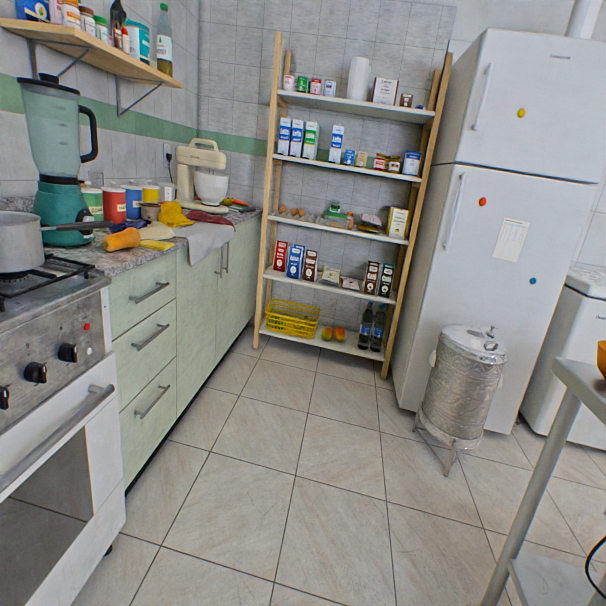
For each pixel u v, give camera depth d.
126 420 1.201
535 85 1.541
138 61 1.379
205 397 2.010
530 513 0.996
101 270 0.931
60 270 0.930
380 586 1.224
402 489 1.624
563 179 1.679
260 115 2.458
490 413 2.026
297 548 1.301
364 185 2.467
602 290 1.810
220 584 1.154
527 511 0.999
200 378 1.855
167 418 1.524
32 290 0.724
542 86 1.537
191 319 1.623
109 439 1.021
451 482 1.709
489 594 1.120
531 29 2.054
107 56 1.286
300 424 1.923
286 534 1.343
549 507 1.661
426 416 1.797
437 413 1.724
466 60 1.757
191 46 2.303
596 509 1.695
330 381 2.359
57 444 0.818
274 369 2.389
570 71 1.504
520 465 1.894
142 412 1.246
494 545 1.435
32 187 1.313
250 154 2.548
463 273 1.828
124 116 1.759
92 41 1.140
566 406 0.895
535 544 1.469
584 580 1.026
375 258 2.602
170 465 1.550
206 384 2.122
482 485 1.722
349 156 2.141
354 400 2.203
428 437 1.988
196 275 1.605
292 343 2.775
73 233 1.047
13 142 1.215
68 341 0.804
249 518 1.379
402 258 2.525
